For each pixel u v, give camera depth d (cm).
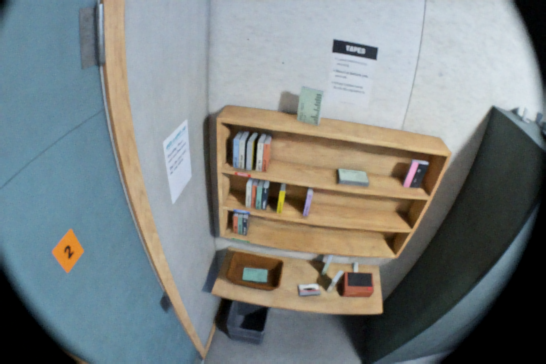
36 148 25.2
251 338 129.0
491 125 69.9
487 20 56.5
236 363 120.9
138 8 42.6
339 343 134.1
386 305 126.9
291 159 96.4
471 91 70.3
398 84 76.9
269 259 114.3
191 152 83.9
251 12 76.4
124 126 44.9
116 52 38.5
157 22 50.7
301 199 103.9
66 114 30.7
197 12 69.3
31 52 21.5
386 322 116.3
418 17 65.2
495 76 64.4
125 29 40.7
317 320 154.1
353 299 98.8
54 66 26.4
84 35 30.7
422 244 105.8
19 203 21.7
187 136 78.8
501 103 67.7
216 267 136.1
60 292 27.1
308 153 93.9
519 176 49.3
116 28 36.7
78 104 33.0
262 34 79.1
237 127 94.7
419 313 86.5
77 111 33.0
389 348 96.3
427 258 100.9
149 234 58.0
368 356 115.0
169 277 70.7
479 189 73.1
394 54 72.9
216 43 83.2
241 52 83.1
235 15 77.7
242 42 81.5
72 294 30.0
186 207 84.7
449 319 68.7
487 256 55.9
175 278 78.4
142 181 53.7
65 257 30.1
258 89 87.9
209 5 76.5
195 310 102.5
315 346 133.7
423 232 102.2
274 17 75.9
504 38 56.5
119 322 43.2
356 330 142.5
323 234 110.1
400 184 86.7
